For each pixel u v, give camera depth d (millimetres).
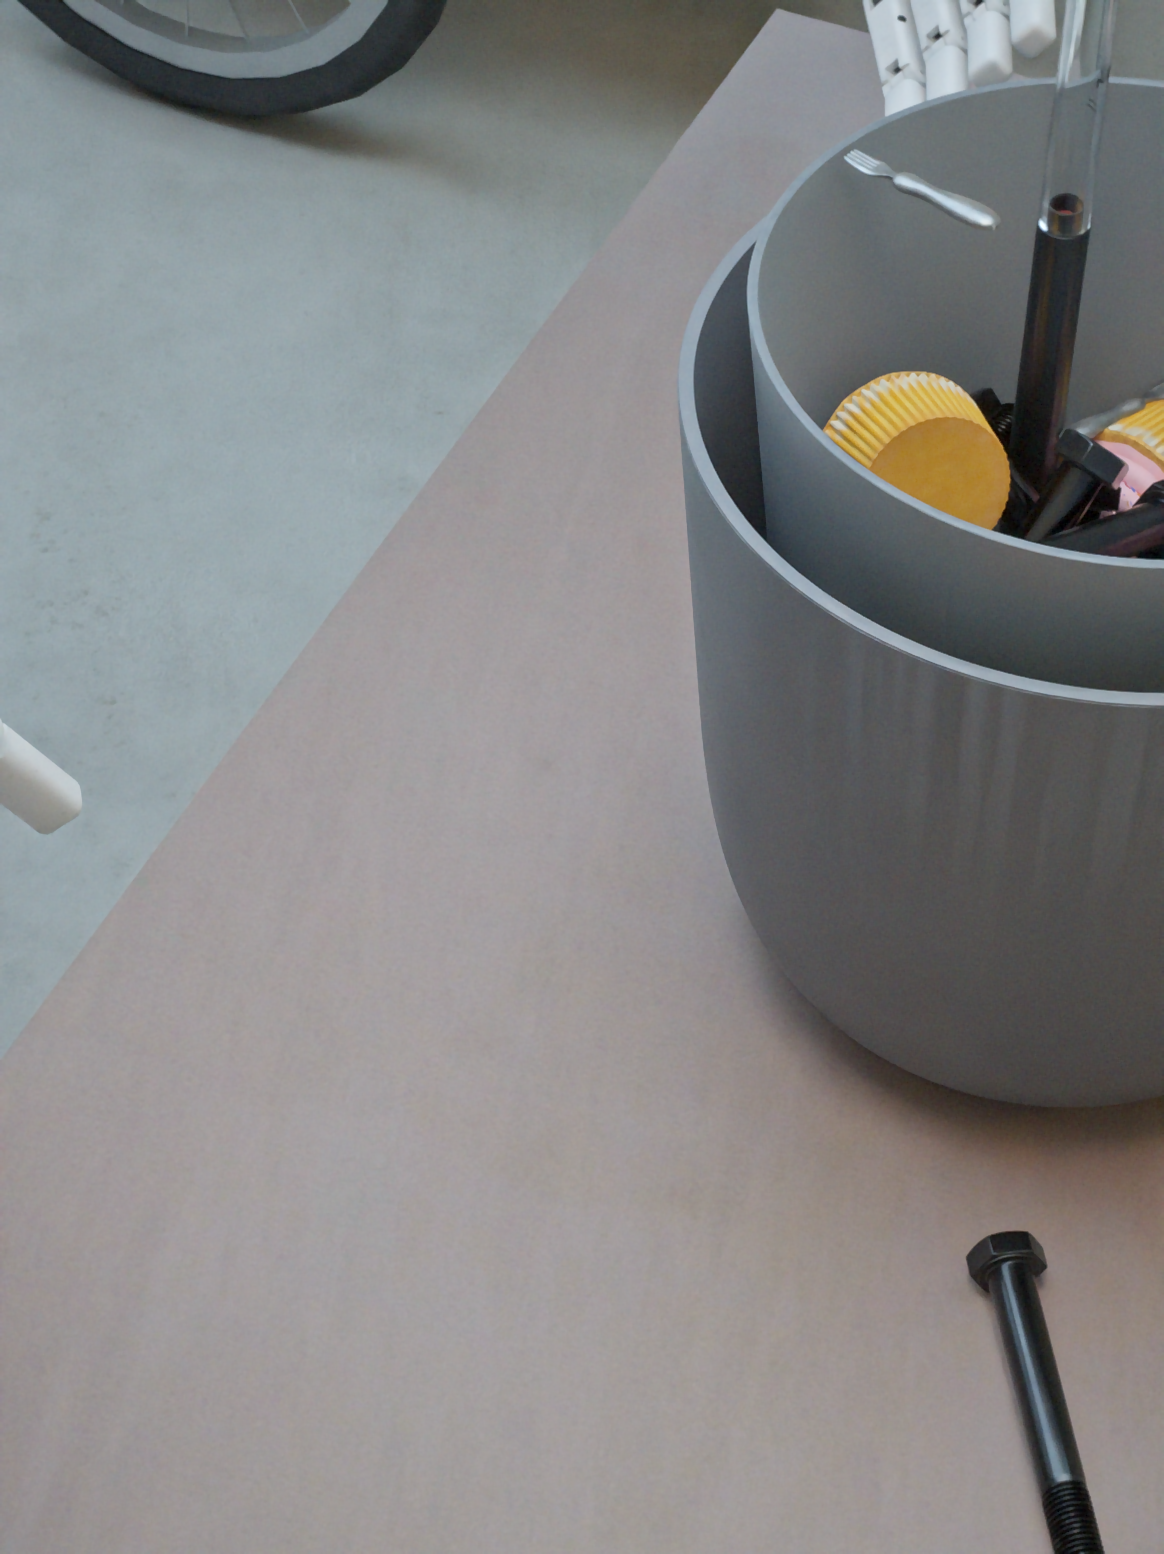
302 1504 1121
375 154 2755
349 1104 1231
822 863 1135
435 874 1305
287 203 2712
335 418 2541
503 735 1354
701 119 1623
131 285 2643
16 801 816
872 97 1636
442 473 1456
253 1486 1126
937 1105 1232
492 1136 1222
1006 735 1035
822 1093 1236
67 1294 1176
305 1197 1204
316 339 2601
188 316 2619
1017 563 1013
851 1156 1217
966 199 1112
